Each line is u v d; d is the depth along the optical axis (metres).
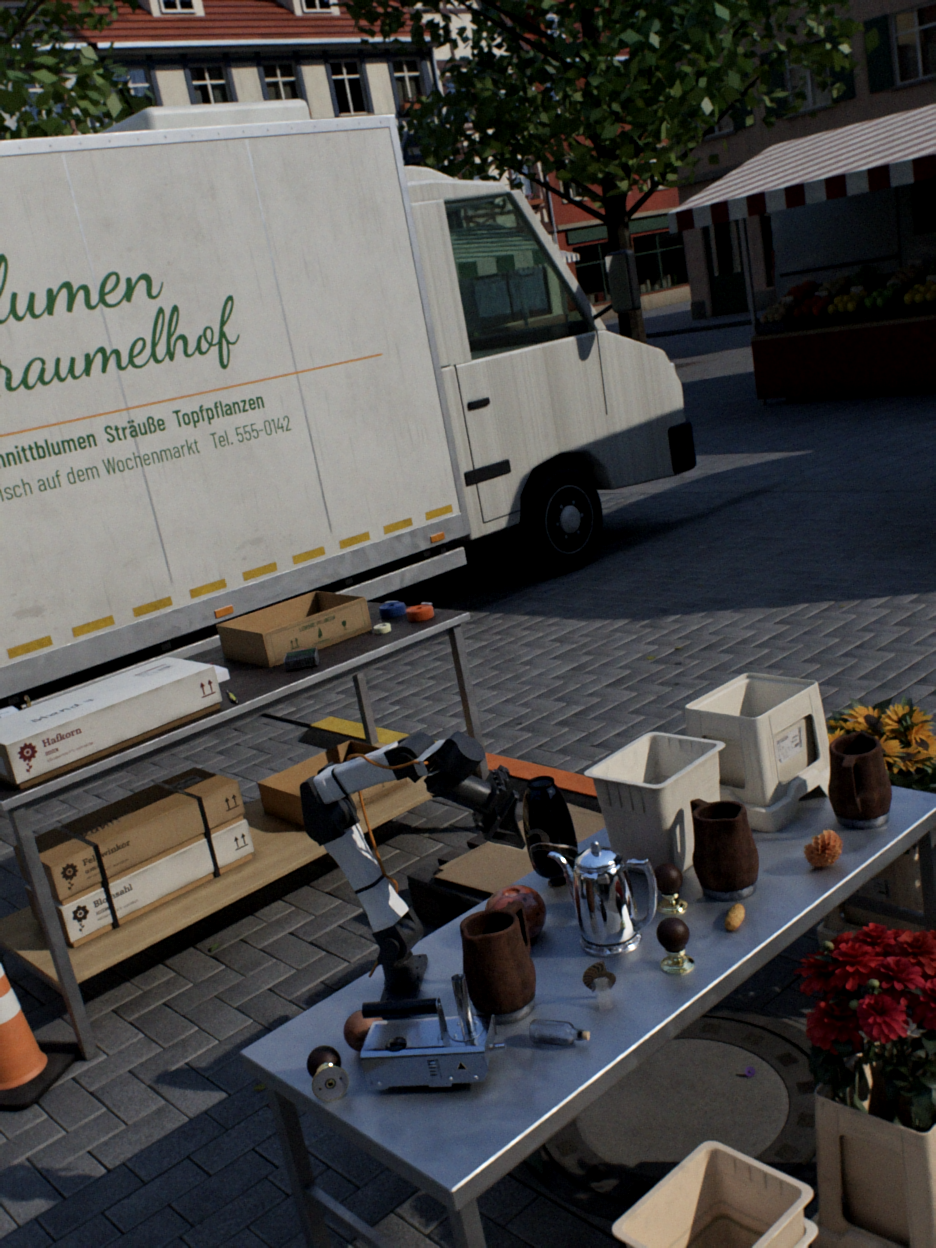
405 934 2.277
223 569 5.892
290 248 5.992
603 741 4.796
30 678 5.314
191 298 5.668
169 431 5.649
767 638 5.658
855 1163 2.130
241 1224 2.562
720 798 2.758
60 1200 2.744
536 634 6.436
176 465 5.686
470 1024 2.017
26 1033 3.218
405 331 6.494
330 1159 2.709
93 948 3.416
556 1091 1.968
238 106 6.284
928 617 5.530
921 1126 2.029
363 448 6.376
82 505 5.406
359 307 6.288
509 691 5.604
